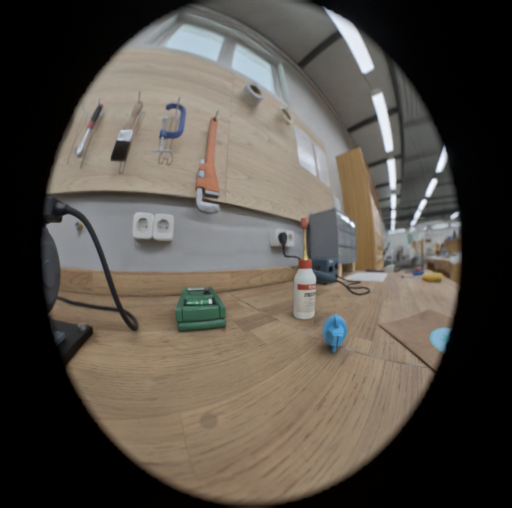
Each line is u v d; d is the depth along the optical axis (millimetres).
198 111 410
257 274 518
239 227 538
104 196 261
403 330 100
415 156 3840
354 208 1130
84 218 72
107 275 92
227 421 60
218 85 456
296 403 72
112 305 194
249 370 113
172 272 354
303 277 225
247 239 556
